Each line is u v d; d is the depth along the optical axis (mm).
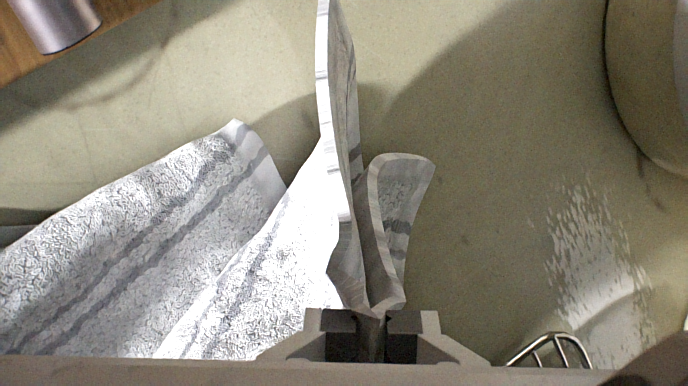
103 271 357
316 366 242
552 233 480
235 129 384
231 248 393
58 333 357
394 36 425
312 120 414
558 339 474
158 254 372
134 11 354
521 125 463
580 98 476
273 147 408
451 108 444
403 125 434
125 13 352
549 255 483
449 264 457
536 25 458
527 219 473
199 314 355
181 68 385
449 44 438
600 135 485
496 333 476
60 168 370
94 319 366
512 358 464
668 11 437
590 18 471
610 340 508
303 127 413
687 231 522
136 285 372
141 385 231
